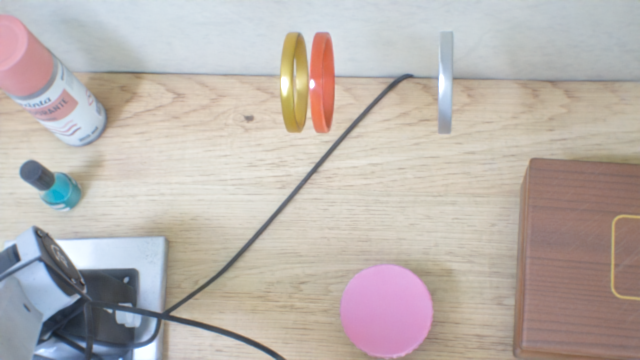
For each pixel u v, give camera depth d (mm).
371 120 773
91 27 736
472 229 733
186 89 805
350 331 670
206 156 783
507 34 692
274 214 753
